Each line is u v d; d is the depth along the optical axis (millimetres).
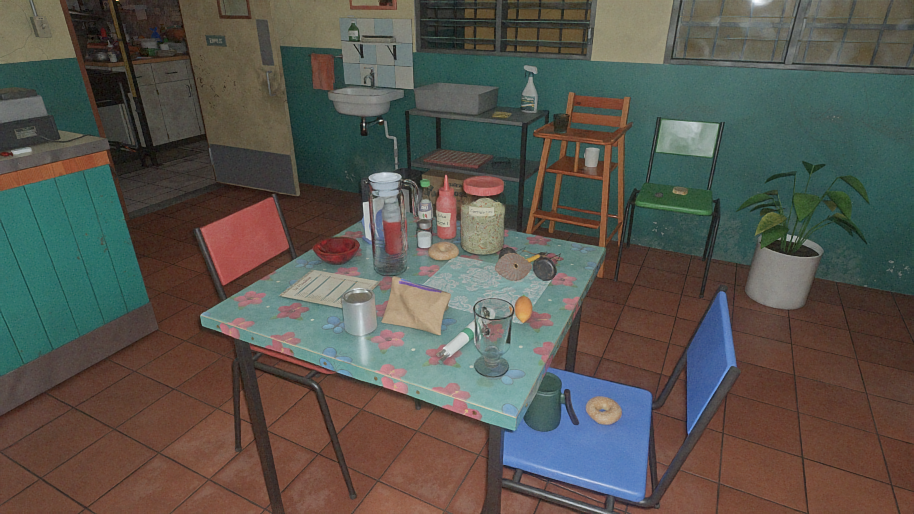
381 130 3970
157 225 3708
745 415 2013
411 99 3749
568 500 1164
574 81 3189
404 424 1972
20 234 1947
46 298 2068
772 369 2262
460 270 1463
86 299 2205
